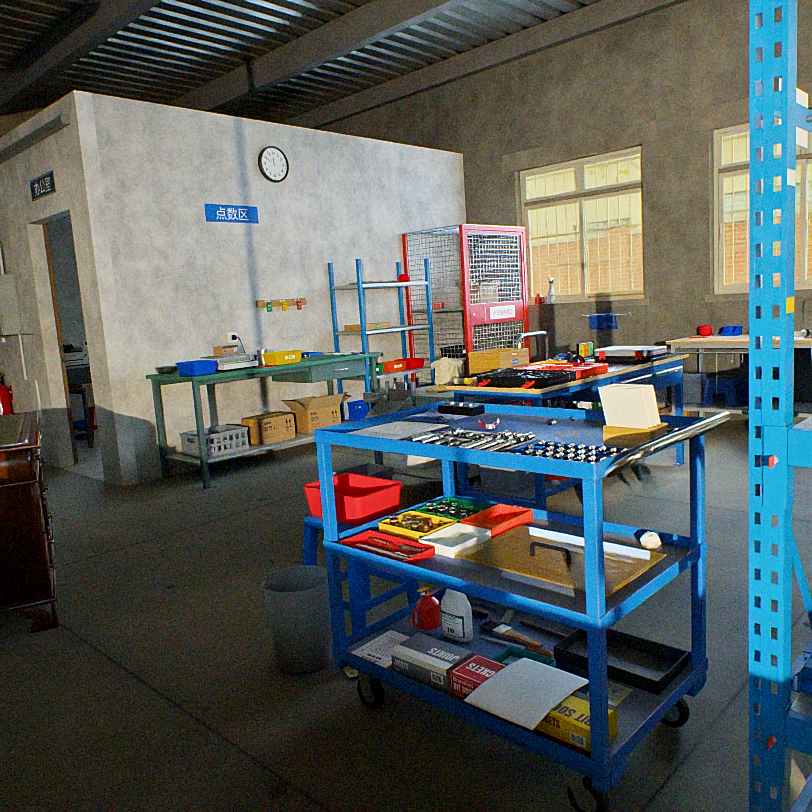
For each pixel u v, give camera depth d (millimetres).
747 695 2071
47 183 5367
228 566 3420
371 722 2062
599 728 1508
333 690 2248
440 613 2362
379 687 2103
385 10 5988
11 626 2896
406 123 8326
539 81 7050
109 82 7706
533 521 2215
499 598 1644
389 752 1918
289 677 2345
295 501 4504
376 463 4549
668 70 6174
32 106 7978
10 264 6190
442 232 7328
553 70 6928
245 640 2633
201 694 2277
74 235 5177
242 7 6044
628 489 4275
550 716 1641
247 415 5975
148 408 5339
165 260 5380
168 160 5359
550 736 1649
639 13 6189
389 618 2304
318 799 1753
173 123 5373
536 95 7096
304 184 6289
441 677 1880
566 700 1687
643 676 1824
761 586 1217
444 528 2113
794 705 1241
